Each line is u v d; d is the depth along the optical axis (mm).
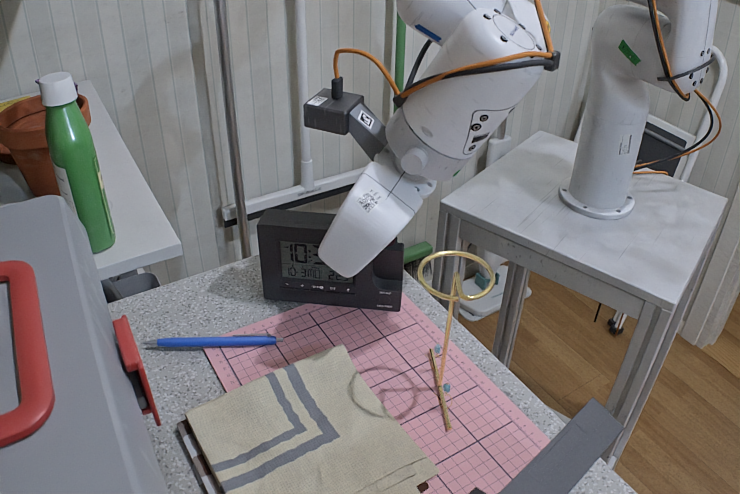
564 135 2051
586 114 887
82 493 280
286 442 498
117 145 902
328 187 1549
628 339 1891
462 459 496
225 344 595
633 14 779
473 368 581
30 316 369
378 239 485
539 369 1788
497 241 919
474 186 996
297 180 1554
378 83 1535
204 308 650
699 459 1502
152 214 745
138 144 1279
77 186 623
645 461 1507
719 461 1491
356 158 1620
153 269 1455
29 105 775
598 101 852
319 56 1407
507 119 1857
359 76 1494
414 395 553
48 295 402
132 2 1122
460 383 566
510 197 970
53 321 380
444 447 506
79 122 603
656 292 778
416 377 572
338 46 1420
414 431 520
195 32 1222
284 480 468
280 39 1333
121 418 324
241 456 486
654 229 902
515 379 574
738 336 1893
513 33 440
